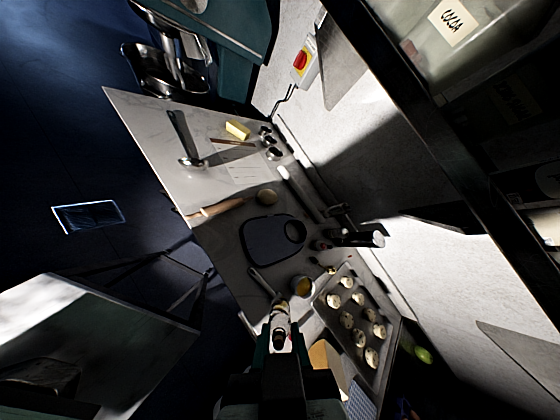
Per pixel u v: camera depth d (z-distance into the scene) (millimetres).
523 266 198
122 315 277
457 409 656
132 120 379
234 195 458
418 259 539
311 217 626
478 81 285
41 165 788
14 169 733
